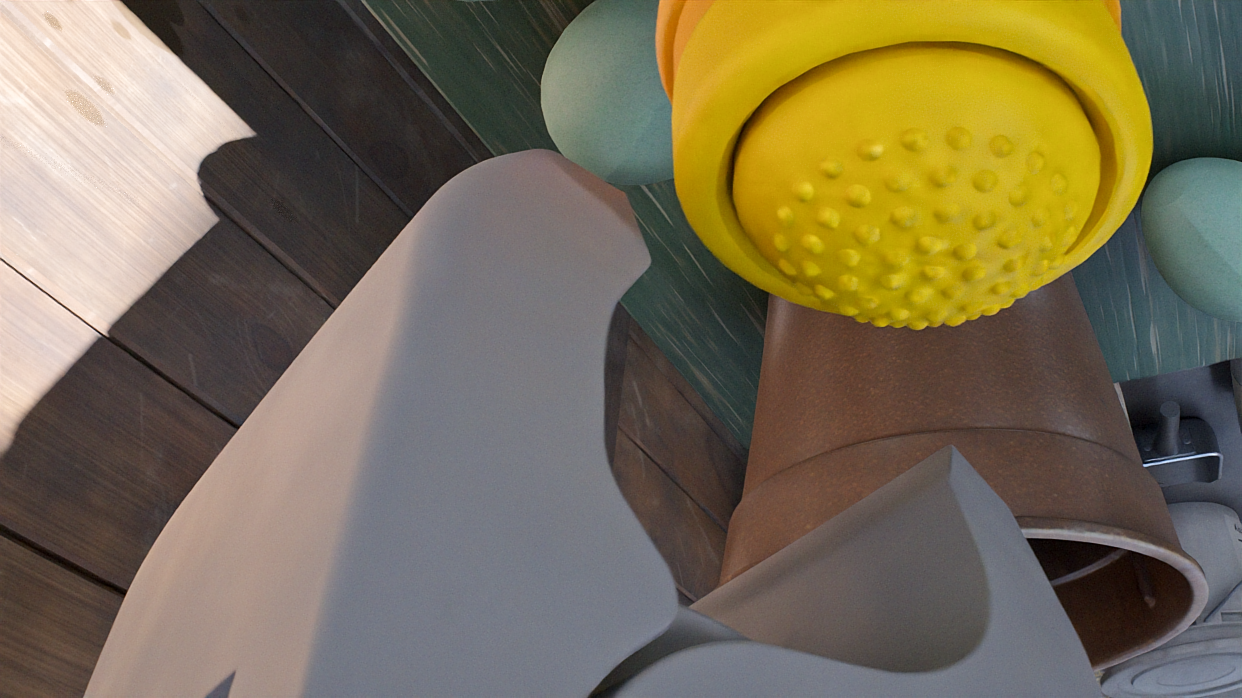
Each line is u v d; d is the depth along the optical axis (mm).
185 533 102
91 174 516
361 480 57
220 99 621
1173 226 306
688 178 107
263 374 605
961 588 105
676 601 67
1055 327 317
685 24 113
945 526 116
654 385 1139
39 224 478
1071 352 312
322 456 67
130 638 98
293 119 685
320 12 742
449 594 55
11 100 473
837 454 290
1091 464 270
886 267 97
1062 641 106
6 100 470
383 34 815
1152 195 313
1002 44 88
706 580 1135
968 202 90
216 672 60
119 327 513
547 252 92
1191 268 309
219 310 584
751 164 101
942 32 87
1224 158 327
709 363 459
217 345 576
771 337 371
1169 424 979
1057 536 247
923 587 111
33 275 471
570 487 68
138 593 110
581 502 68
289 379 98
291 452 77
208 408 567
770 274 118
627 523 69
